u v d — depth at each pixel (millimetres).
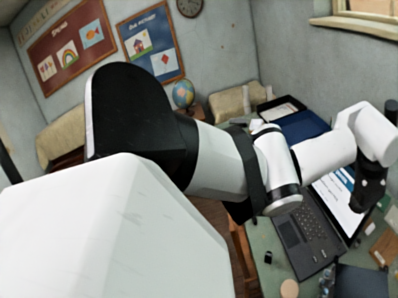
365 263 391
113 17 1688
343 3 714
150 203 68
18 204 74
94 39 1754
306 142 294
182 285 53
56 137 1819
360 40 544
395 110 198
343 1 708
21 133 1687
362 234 461
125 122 145
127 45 1826
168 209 72
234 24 1791
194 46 1896
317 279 452
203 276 60
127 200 63
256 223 701
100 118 133
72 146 1886
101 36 1749
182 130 203
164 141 158
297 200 245
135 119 152
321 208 607
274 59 1552
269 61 1676
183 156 167
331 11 790
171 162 165
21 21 1504
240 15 1744
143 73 192
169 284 51
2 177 1326
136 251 52
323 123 930
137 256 51
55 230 53
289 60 1286
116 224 54
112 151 125
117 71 171
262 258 593
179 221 71
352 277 323
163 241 60
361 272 316
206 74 2045
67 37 1697
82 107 1707
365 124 247
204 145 214
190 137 206
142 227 59
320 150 270
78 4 1548
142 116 159
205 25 1794
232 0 1671
